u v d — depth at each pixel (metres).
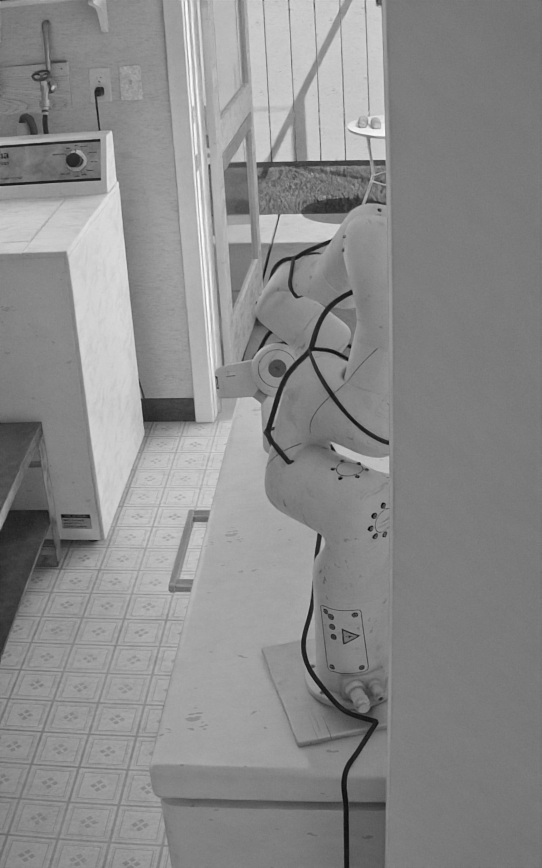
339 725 1.433
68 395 3.199
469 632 0.641
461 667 0.653
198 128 3.677
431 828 0.717
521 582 0.623
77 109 3.628
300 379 1.387
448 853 0.727
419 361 0.568
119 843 2.385
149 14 3.466
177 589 1.777
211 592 1.718
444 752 0.685
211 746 1.424
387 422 1.326
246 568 1.769
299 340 1.678
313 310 1.677
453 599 0.632
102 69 3.555
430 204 0.531
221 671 1.555
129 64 3.547
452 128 0.513
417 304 0.554
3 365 3.172
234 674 1.548
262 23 6.660
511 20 0.487
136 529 3.505
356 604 1.400
